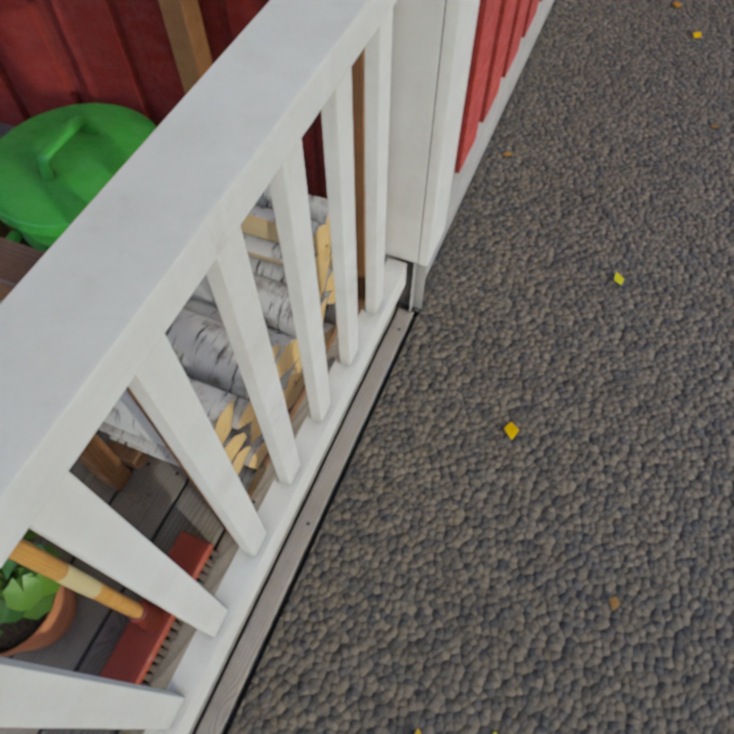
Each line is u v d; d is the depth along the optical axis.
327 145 0.767
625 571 1.201
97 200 0.463
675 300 1.538
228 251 0.580
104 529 0.536
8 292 0.582
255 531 0.979
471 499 1.278
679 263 1.599
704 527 1.244
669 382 1.417
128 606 0.961
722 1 2.226
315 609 1.169
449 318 1.514
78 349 0.395
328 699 1.092
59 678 0.549
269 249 1.102
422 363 1.448
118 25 1.171
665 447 1.334
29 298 0.416
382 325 1.327
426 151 1.085
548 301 1.539
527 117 1.903
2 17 1.258
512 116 1.906
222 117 0.512
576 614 1.161
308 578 1.199
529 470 1.310
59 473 0.388
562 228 1.665
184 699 0.923
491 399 1.398
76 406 0.382
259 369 0.759
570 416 1.374
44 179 1.141
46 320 0.407
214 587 1.188
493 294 1.551
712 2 2.223
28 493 0.366
